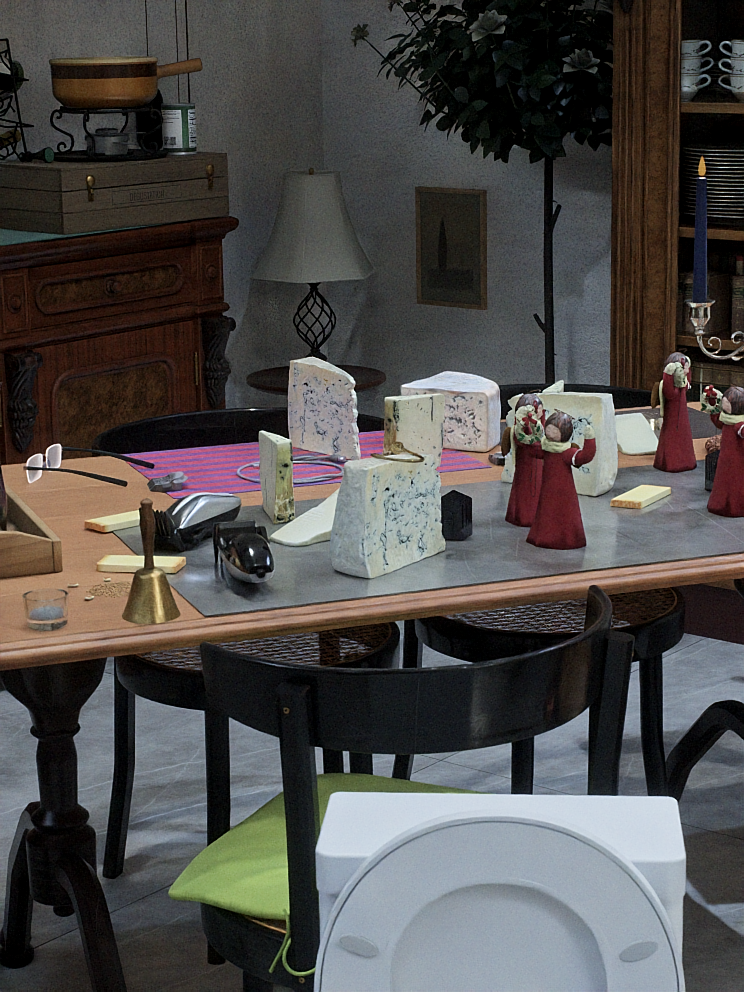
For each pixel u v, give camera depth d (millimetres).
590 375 5401
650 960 1802
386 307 5781
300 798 2146
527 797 1963
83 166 4449
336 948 1823
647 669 3403
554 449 2581
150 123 5147
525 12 4729
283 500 2742
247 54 5535
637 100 4629
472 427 3154
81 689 2729
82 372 4525
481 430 3146
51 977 3177
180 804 3851
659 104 4610
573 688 2219
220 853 2379
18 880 3086
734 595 4725
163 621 2324
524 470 2706
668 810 1927
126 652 2301
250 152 5592
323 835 1882
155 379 4718
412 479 2523
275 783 3946
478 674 2130
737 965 3179
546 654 2169
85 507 2856
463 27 5307
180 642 2313
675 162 4611
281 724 2126
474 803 1951
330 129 5789
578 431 2867
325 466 3076
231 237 5578
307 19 5697
